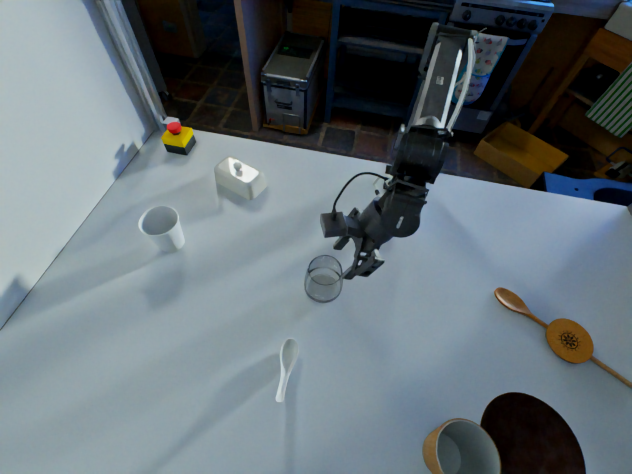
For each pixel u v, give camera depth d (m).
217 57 2.962
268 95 2.204
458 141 2.466
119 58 0.843
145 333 0.683
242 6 1.727
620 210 0.945
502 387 0.658
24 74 0.622
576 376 0.677
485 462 0.520
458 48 0.559
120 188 0.900
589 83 2.055
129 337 0.677
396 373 0.663
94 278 0.747
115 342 0.670
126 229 0.826
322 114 2.567
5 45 0.581
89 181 0.826
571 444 0.572
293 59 2.197
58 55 0.681
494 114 2.519
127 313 0.705
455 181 0.978
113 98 0.850
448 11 1.749
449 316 0.737
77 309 0.705
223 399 0.621
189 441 0.581
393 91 2.494
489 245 0.853
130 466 0.557
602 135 2.416
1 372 0.628
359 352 0.683
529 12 1.672
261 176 0.886
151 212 0.754
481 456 0.532
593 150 2.484
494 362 0.685
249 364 0.659
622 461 0.596
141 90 0.926
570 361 0.681
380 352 0.685
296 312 0.725
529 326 0.733
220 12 3.468
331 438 0.594
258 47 2.095
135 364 0.648
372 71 2.639
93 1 0.737
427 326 0.721
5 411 0.593
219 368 0.652
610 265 0.836
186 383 0.633
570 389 0.662
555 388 0.661
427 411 0.627
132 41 0.828
